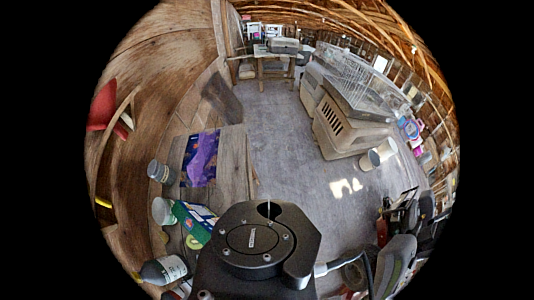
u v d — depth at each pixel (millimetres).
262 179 1169
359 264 368
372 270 226
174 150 369
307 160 1288
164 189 284
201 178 320
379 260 215
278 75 2291
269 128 1504
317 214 989
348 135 804
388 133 854
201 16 265
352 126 650
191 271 145
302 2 763
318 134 1327
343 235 841
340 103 708
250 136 1434
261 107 1721
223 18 711
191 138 398
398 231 349
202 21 328
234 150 376
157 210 186
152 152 271
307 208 1024
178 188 295
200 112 814
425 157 934
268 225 57
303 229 51
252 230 51
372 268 242
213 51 785
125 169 119
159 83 254
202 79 779
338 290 394
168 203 224
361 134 778
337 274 569
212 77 951
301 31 7783
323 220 953
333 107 922
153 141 278
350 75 897
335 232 872
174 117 472
